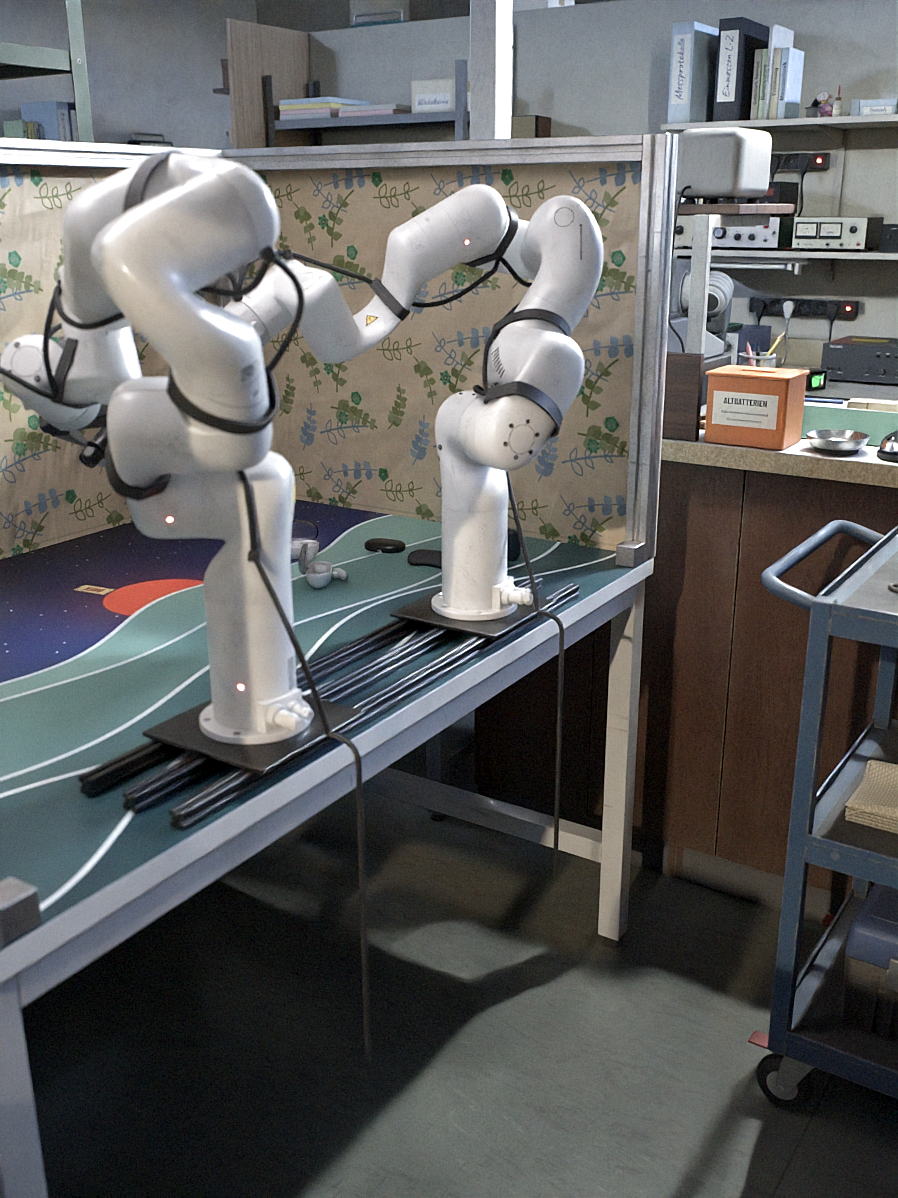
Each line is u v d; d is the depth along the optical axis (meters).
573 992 2.142
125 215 0.993
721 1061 1.968
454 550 1.652
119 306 0.998
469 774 2.965
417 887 2.473
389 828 2.709
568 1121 1.840
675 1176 1.735
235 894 2.450
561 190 1.959
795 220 3.940
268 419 1.119
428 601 1.741
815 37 4.042
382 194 2.149
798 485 2.109
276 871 2.534
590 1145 1.792
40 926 1.001
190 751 1.275
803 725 1.633
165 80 7.106
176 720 1.339
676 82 4.038
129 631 1.697
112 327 1.197
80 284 1.129
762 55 3.917
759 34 4.017
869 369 3.867
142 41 6.915
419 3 7.680
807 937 2.301
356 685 1.482
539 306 1.605
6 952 0.974
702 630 2.292
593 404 2.034
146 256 0.975
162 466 1.138
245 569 1.229
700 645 2.303
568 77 4.568
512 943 2.285
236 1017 2.078
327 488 2.410
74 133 6.282
